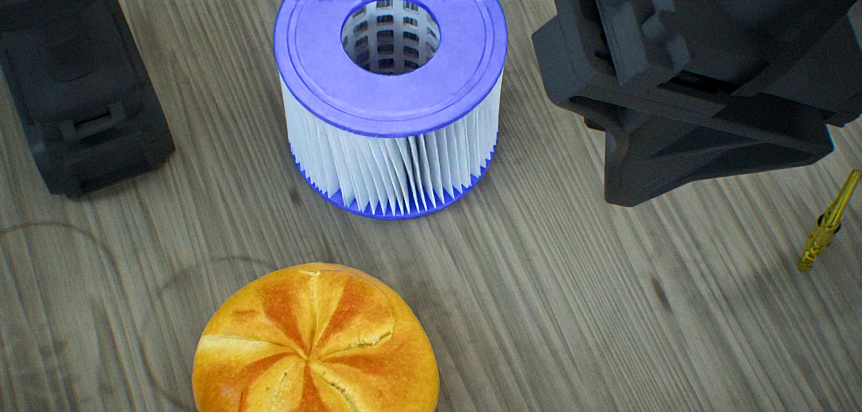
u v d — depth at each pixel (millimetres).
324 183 628
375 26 621
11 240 625
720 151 397
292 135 622
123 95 591
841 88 339
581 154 651
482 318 608
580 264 622
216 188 640
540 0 697
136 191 639
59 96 578
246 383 547
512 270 620
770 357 601
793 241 629
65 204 635
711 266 623
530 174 646
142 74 602
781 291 617
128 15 689
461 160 613
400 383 551
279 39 585
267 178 643
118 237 626
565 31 314
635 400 590
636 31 304
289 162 647
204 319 607
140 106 608
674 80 328
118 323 605
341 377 550
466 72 577
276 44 583
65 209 633
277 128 657
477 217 634
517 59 679
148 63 675
